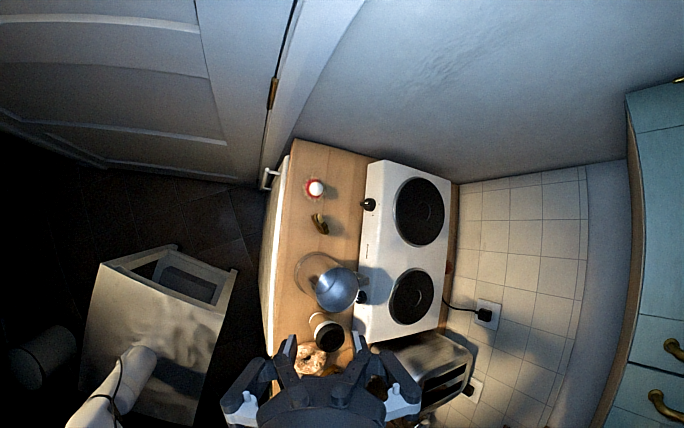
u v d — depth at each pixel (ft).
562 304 1.253
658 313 0.340
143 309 1.459
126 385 0.940
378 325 1.594
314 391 0.397
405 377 0.426
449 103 0.968
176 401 1.486
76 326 2.297
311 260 1.474
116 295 1.345
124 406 0.840
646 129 0.410
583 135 0.876
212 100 1.151
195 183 3.601
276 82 0.907
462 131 1.222
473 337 1.953
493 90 0.791
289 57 0.725
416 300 1.737
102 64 0.599
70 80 0.655
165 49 0.630
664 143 0.355
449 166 1.889
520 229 1.703
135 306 1.425
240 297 3.929
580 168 1.229
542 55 0.519
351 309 1.764
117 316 1.329
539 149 1.200
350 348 1.734
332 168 1.714
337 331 1.335
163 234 3.308
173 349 1.552
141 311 1.448
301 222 1.595
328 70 0.842
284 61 0.787
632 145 0.540
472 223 2.214
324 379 0.439
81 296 2.428
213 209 3.756
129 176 2.996
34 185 1.960
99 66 0.642
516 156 1.398
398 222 1.654
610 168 1.025
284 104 1.074
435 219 1.839
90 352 1.140
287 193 1.552
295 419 0.247
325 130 1.462
